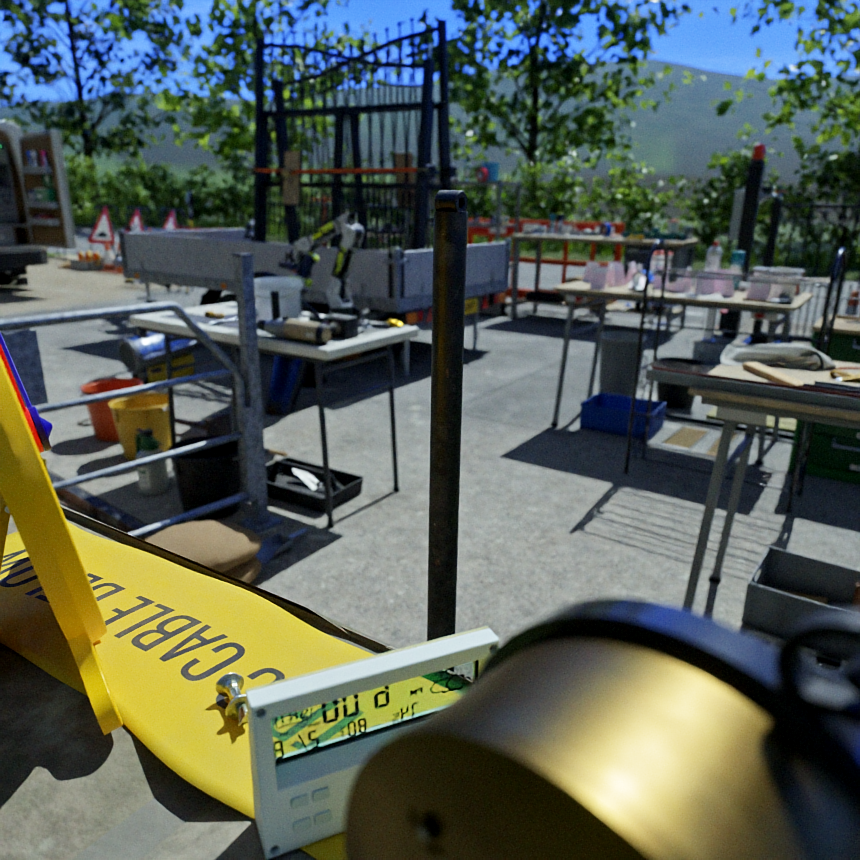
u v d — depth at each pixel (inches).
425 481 131.06
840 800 5.79
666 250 130.22
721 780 5.55
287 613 22.66
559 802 5.36
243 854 14.55
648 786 5.38
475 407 177.15
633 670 6.64
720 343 224.54
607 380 185.87
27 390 82.14
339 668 15.00
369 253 189.30
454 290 28.39
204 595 23.60
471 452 146.01
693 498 125.63
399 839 7.02
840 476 134.24
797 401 68.99
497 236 297.02
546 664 7.08
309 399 181.66
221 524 95.26
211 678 19.61
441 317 28.76
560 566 101.81
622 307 285.16
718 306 137.18
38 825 15.42
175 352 193.13
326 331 102.23
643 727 5.92
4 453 14.28
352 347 104.67
